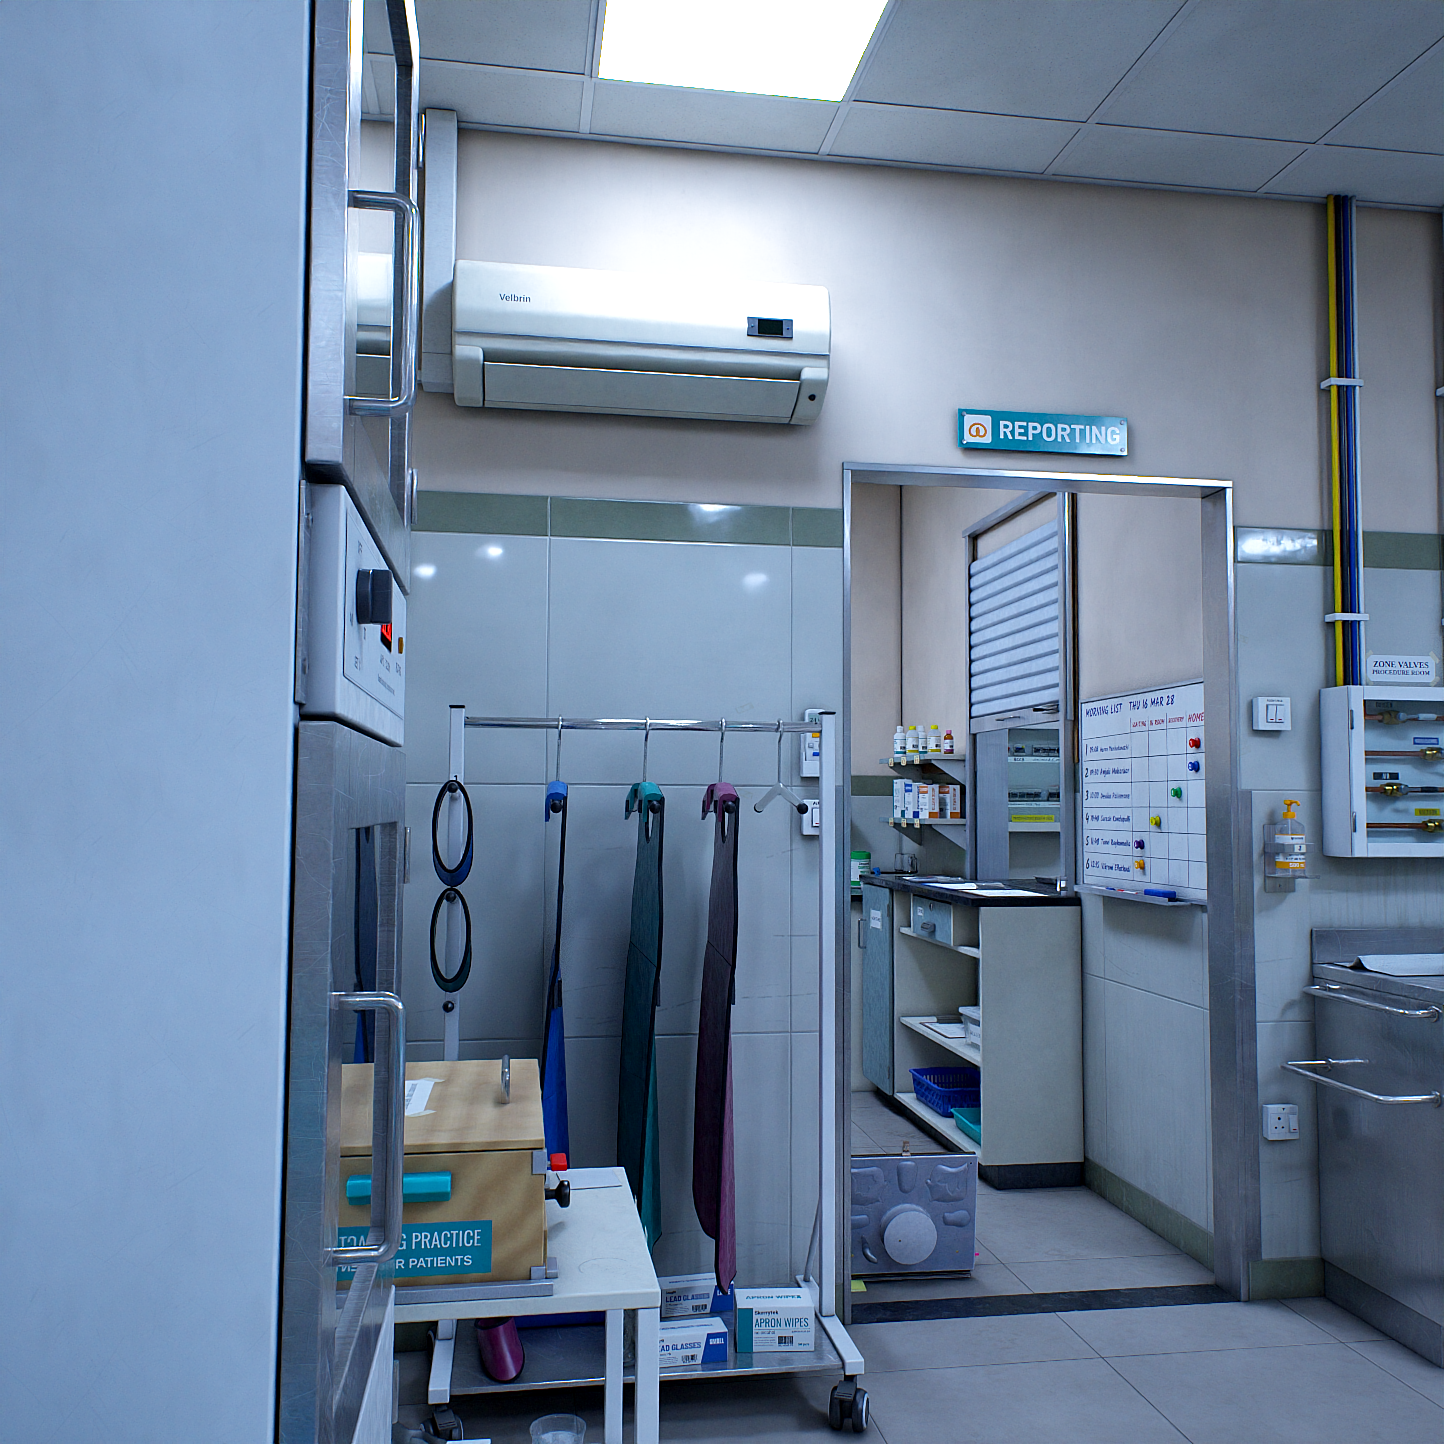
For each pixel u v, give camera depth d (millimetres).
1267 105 3009
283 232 693
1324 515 3434
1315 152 3224
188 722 671
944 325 3290
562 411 3113
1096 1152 4156
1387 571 3448
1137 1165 3885
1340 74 2883
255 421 685
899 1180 3337
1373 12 2661
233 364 685
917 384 3269
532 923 3030
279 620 681
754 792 3134
